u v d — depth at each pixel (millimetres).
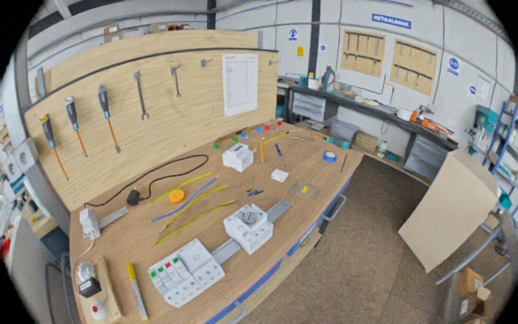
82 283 161
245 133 868
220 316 310
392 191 1760
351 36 1820
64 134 271
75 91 256
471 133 986
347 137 2260
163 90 510
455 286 477
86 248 268
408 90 1646
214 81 650
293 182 563
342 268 1060
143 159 561
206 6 3058
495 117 522
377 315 700
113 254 288
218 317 304
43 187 219
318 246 1235
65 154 293
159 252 327
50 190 248
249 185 545
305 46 2425
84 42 1412
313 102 2151
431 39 1009
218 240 377
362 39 1736
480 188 470
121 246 313
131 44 378
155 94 493
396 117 1436
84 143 347
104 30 1512
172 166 615
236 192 516
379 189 1794
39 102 146
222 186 536
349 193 1743
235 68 689
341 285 948
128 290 228
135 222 385
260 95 884
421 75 1388
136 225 377
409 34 1214
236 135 844
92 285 171
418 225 1027
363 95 2187
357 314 745
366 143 2118
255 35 751
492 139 763
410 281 841
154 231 373
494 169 683
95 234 302
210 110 706
